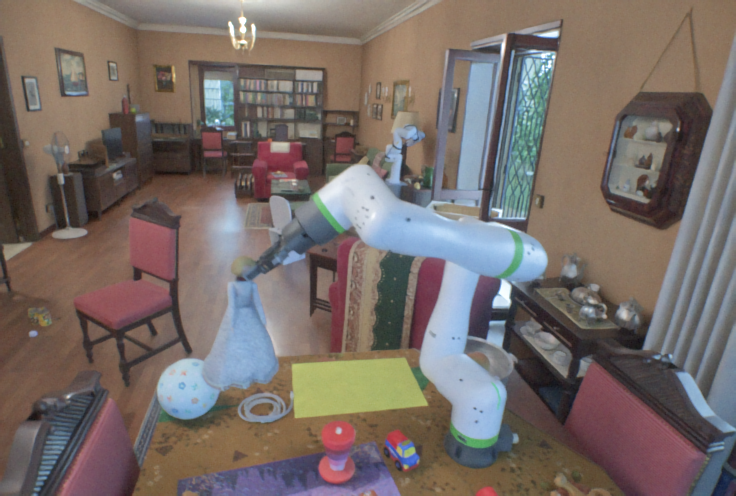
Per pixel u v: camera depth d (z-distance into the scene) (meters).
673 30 2.006
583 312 2.126
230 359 0.961
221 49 8.828
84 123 6.126
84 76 6.089
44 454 0.888
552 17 2.908
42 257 4.410
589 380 1.454
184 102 9.027
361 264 2.529
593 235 2.572
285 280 4.218
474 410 1.133
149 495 1.036
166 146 8.777
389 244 0.823
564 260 2.841
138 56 8.577
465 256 0.929
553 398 2.414
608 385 1.374
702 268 1.757
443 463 1.191
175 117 9.090
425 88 5.440
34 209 4.789
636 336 2.064
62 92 5.431
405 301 2.434
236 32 8.722
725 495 1.861
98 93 6.620
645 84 2.175
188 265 4.436
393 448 1.166
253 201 7.170
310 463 1.164
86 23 6.161
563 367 2.276
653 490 1.170
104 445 1.057
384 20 6.875
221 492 1.059
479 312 2.589
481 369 1.202
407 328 2.480
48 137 5.125
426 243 0.855
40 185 4.944
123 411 2.381
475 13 4.040
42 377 2.606
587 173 2.614
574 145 2.725
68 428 0.990
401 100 6.461
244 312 0.973
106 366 2.757
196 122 9.019
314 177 9.534
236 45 8.857
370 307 2.583
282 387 1.469
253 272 0.941
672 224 2.039
